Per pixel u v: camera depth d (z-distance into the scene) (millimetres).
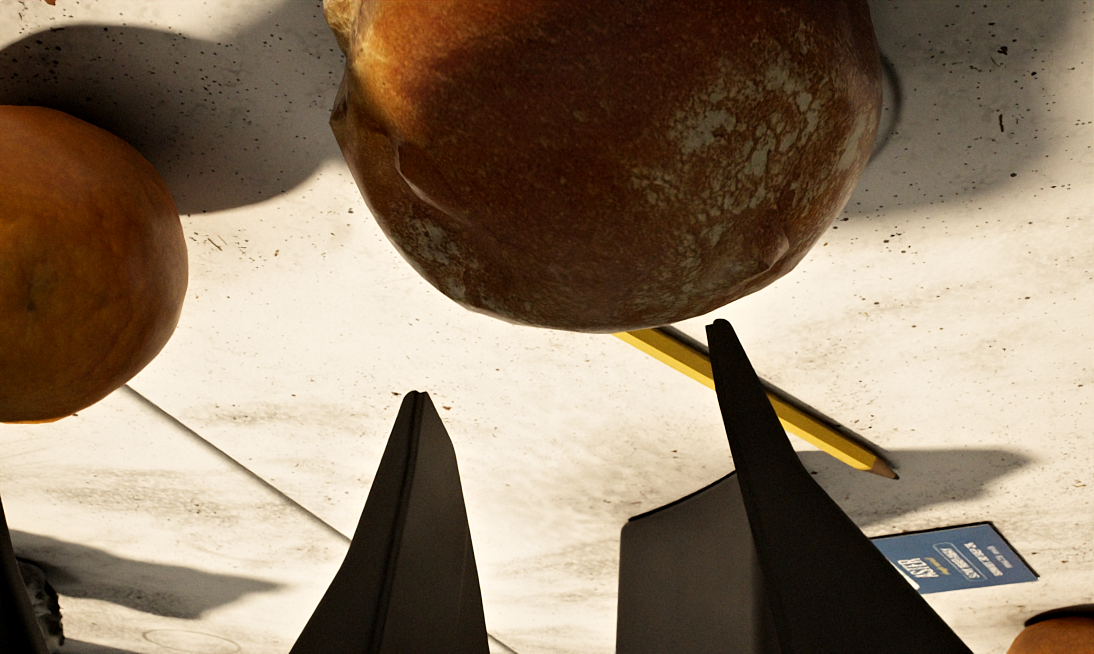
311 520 517
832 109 190
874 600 109
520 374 374
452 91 180
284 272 327
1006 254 295
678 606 436
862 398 372
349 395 396
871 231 290
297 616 667
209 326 359
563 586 576
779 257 206
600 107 176
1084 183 267
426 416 152
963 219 283
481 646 154
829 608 110
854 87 193
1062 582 522
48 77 258
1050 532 467
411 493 140
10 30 245
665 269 195
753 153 186
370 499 140
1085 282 303
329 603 129
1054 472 414
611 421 400
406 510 138
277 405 408
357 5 189
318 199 294
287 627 692
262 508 505
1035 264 298
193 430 436
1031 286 307
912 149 261
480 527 507
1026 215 279
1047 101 243
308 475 466
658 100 176
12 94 264
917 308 321
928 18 225
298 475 467
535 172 182
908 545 484
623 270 194
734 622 400
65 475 487
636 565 466
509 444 424
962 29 227
